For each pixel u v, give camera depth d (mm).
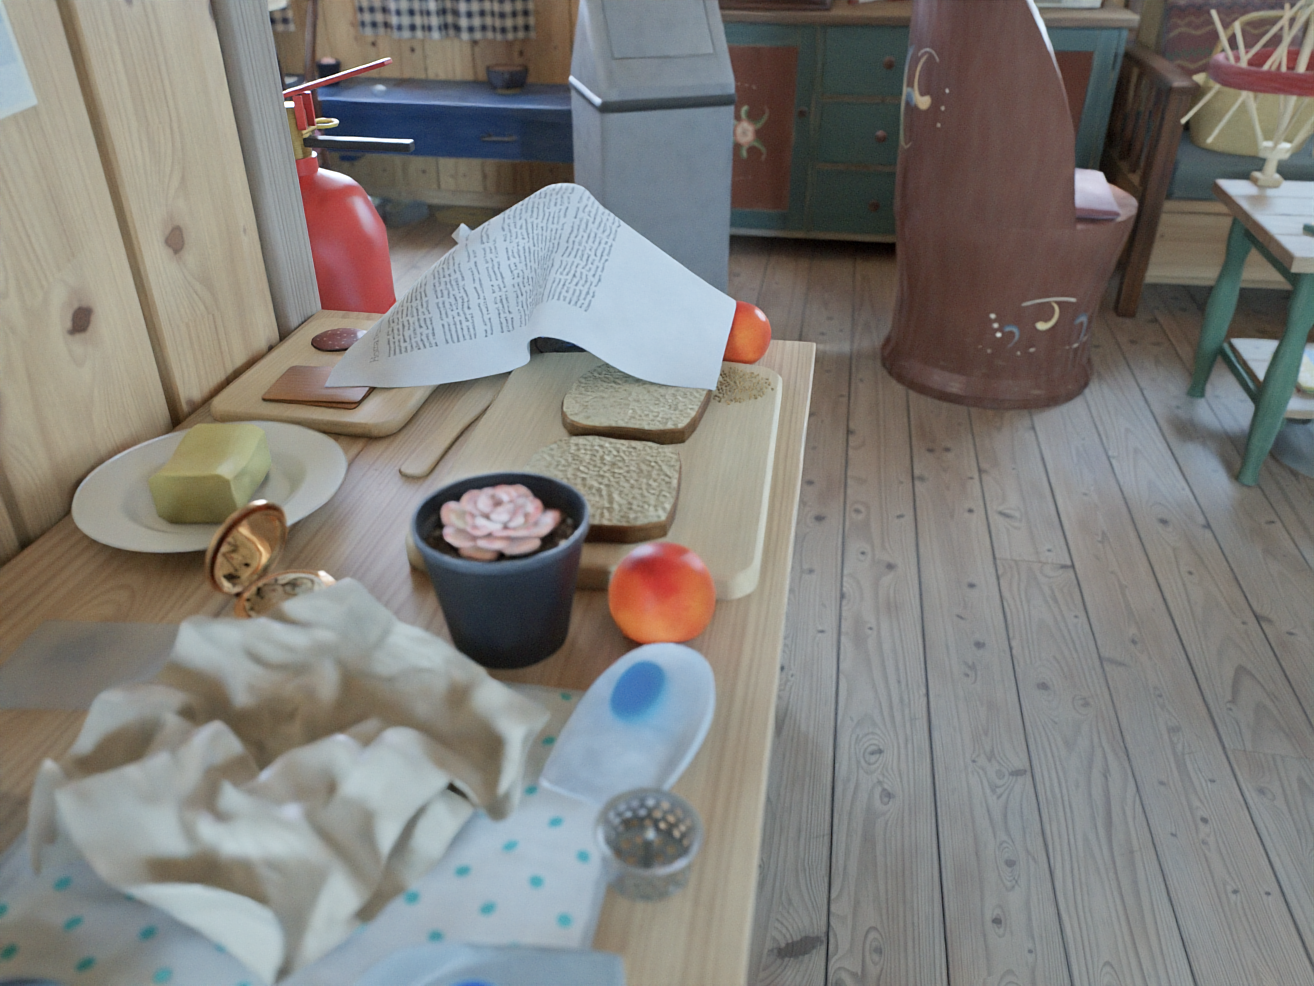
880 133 3211
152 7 729
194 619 526
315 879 410
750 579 599
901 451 2378
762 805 474
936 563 2001
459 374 830
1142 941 1311
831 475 2286
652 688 527
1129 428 2470
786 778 1536
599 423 724
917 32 2332
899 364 2674
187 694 503
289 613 540
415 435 775
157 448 726
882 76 3162
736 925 420
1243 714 1653
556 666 553
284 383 814
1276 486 2243
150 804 405
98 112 688
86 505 661
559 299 777
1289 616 1864
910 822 1467
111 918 423
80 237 678
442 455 745
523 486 578
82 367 690
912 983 1260
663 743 497
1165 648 1788
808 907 1349
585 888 433
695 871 442
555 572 520
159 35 738
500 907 426
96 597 607
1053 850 1427
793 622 1847
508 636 534
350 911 408
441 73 3825
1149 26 3377
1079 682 1714
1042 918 1337
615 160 2677
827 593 1920
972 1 2161
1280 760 1570
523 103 3454
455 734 501
